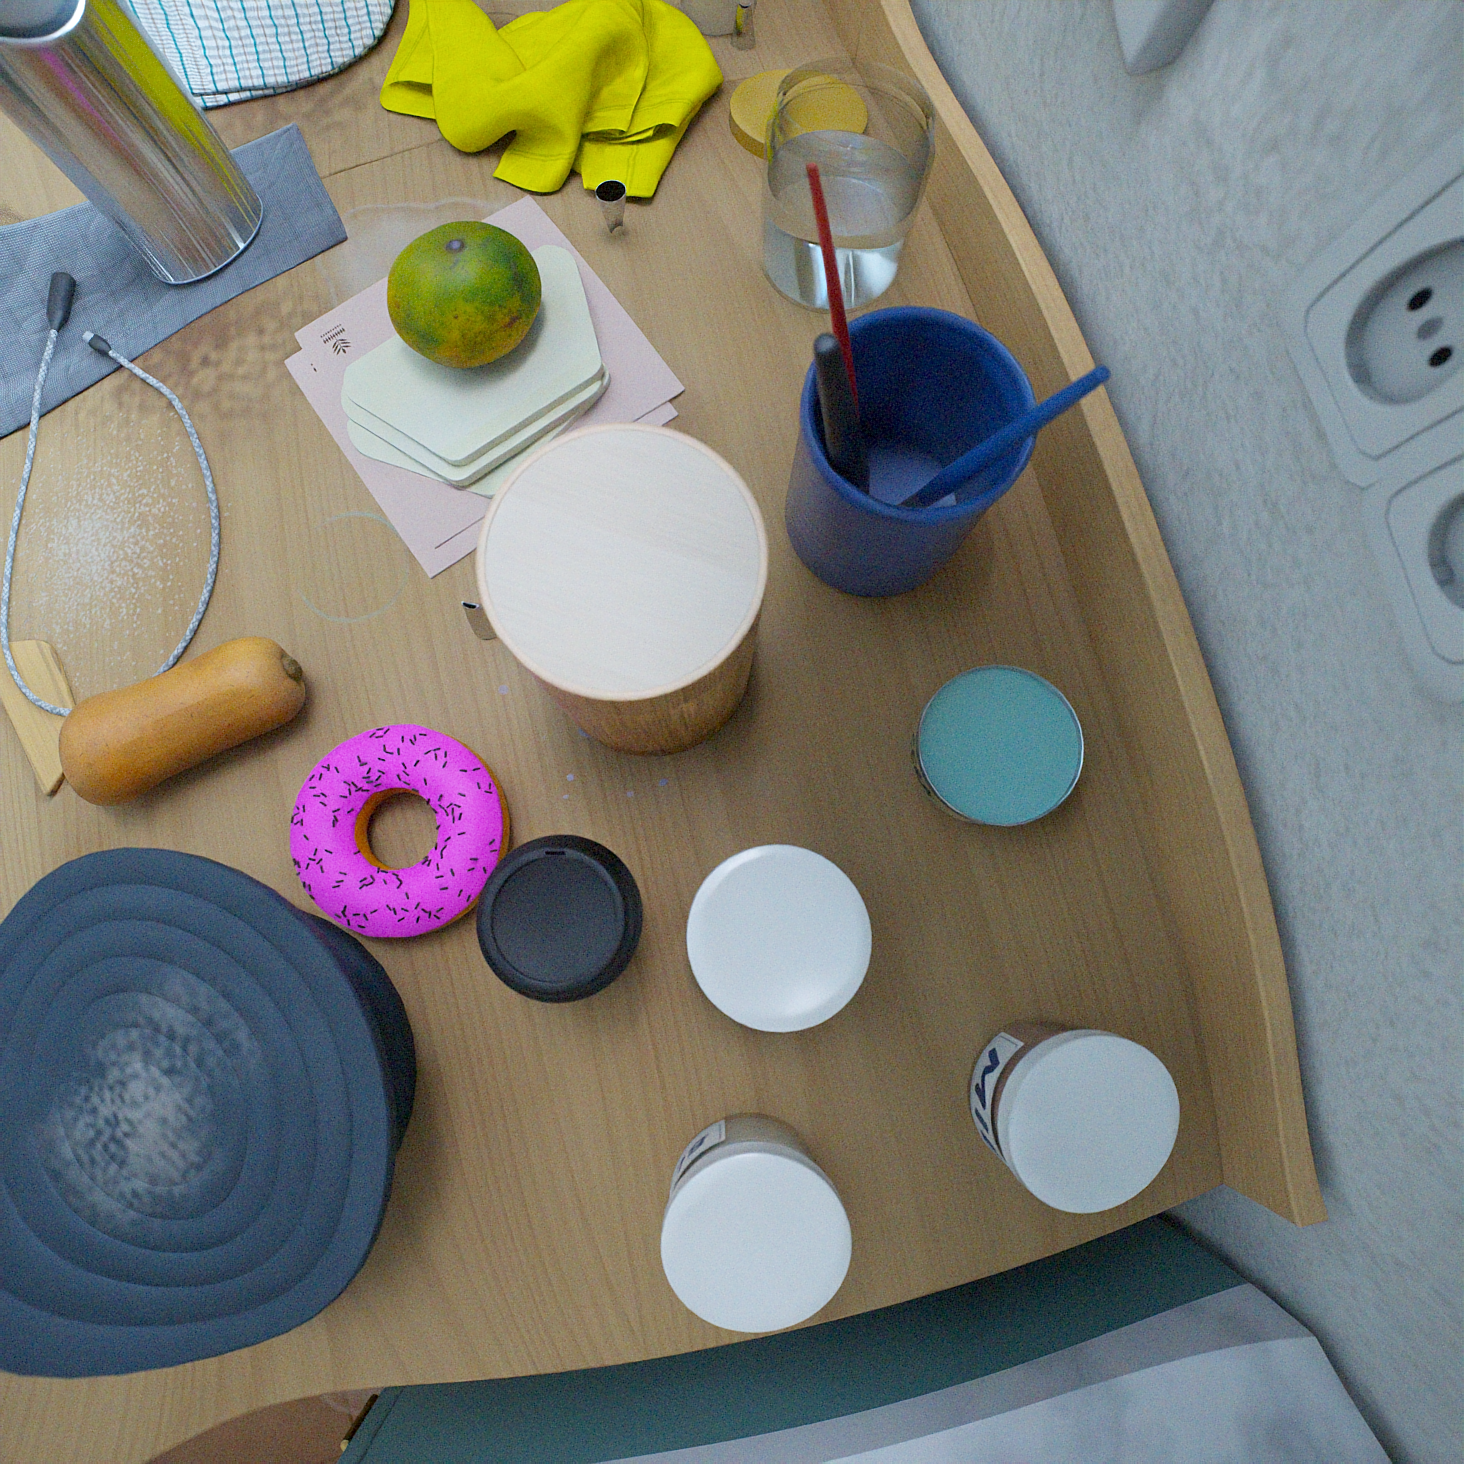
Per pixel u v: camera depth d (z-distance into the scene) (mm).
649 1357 409
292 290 497
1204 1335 395
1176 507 396
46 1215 318
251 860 447
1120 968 434
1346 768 315
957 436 433
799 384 482
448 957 439
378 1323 411
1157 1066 356
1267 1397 381
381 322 487
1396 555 247
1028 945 436
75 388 488
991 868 442
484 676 460
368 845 434
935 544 391
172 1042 330
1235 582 366
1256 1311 403
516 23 511
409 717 457
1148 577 391
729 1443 415
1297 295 255
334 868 412
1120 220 357
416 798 451
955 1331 485
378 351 482
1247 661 372
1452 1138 292
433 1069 431
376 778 419
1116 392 418
